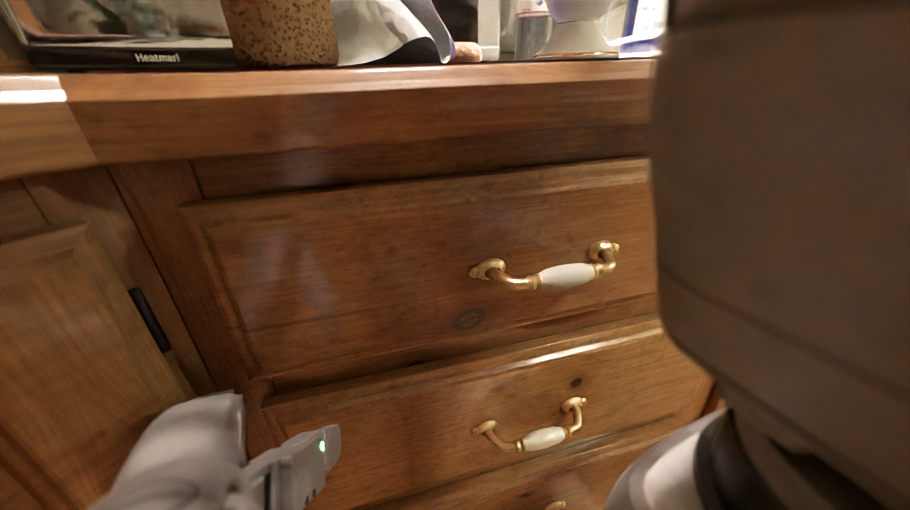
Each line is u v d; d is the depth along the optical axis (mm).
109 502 91
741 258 64
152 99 166
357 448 314
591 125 231
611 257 267
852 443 65
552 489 440
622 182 264
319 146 194
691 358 95
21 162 152
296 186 223
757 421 105
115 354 197
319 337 253
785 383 71
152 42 473
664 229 83
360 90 187
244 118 178
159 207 208
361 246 231
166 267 223
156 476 105
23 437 173
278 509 158
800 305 60
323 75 185
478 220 245
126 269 209
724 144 53
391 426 313
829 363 61
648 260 306
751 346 74
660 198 77
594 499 483
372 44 270
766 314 67
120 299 198
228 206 205
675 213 73
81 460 194
